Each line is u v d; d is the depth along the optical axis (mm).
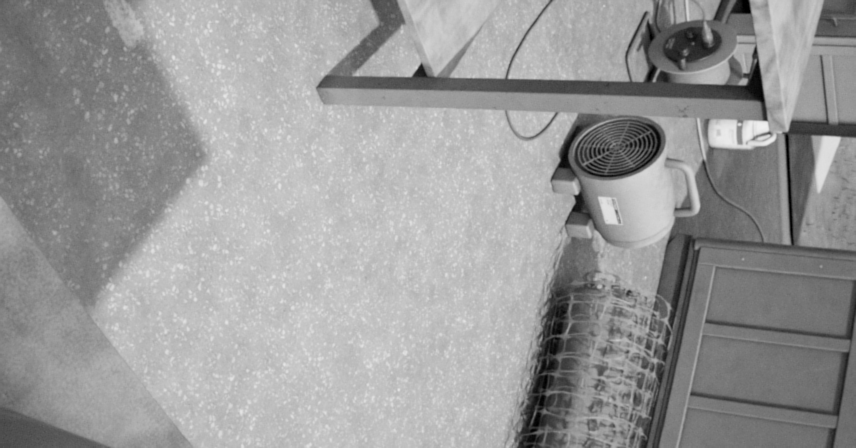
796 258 3510
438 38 1843
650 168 2734
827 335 3368
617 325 2772
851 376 3262
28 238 461
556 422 2728
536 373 2780
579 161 2911
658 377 3600
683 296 3662
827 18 3870
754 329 3484
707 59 3210
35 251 465
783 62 1476
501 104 1765
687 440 3446
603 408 2718
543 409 2677
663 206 2845
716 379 3486
